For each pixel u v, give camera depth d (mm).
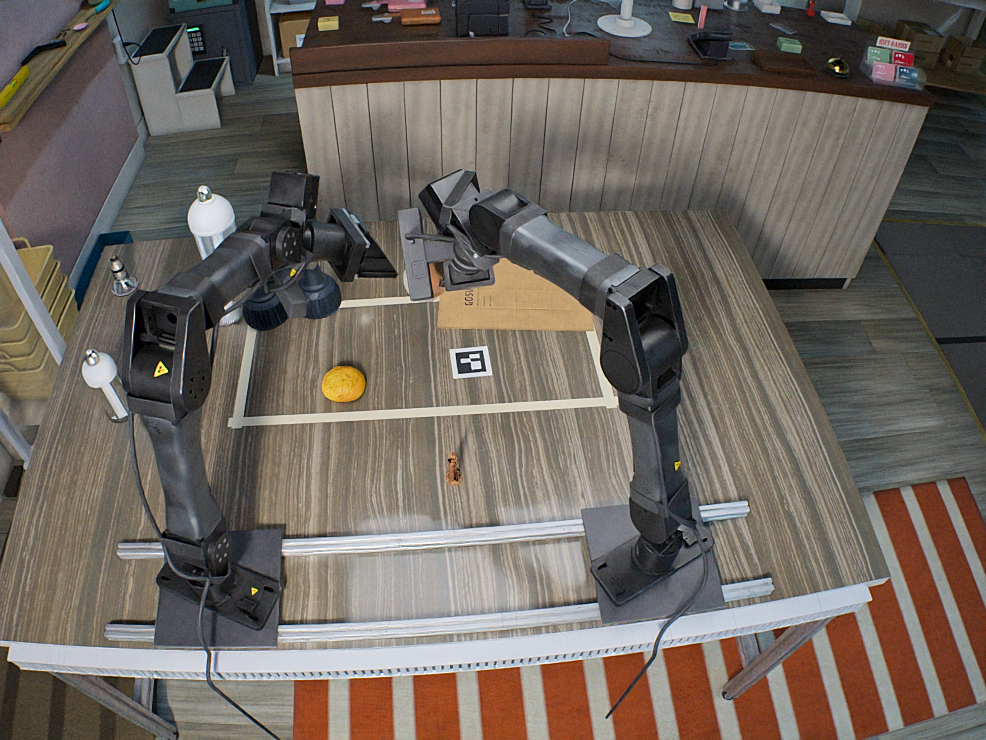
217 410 1198
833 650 1690
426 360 1284
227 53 3423
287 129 3276
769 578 993
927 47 3542
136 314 712
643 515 917
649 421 792
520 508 1092
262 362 1272
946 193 3169
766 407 1230
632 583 974
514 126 1965
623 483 1124
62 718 1499
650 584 973
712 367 1289
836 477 1133
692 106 1946
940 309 2580
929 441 2147
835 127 2014
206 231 1270
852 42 2128
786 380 1272
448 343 1312
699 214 1593
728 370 1285
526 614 959
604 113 1951
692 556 1001
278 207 929
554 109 1931
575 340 1324
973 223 3011
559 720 1592
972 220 3030
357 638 941
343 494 1100
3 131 1728
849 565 1024
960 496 1992
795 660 1678
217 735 1528
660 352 760
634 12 2111
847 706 1581
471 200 903
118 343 1296
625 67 1826
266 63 3783
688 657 1696
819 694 1610
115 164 2812
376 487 1110
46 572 975
